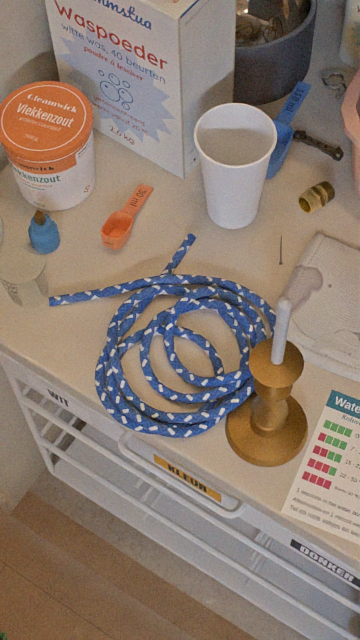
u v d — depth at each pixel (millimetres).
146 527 1741
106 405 1001
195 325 1059
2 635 1737
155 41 974
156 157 1154
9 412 1610
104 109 1144
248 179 1023
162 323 1060
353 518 950
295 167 1163
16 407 1626
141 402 1001
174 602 1772
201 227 1122
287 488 967
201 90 1059
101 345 1048
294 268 1093
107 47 1038
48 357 1041
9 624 1752
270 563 1706
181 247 1096
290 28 1234
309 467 977
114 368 1012
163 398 1016
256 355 861
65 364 1037
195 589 1783
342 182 1152
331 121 1198
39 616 1760
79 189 1113
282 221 1125
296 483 968
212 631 1745
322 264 1082
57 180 1077
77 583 1790
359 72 1059
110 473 1792
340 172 1159
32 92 1073
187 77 1011
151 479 1425
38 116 1056
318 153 1174
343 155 1169
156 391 1020
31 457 1808
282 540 1252
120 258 1102
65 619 1757
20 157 1037
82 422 1950
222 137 1072
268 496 963
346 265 1082
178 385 1024
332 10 1294
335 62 1247
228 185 1031
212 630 1746
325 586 1345
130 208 1116
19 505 1865
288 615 1661
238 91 1186
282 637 1738
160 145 1127
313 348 1037
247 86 1177
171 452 999
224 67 1078
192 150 1129
